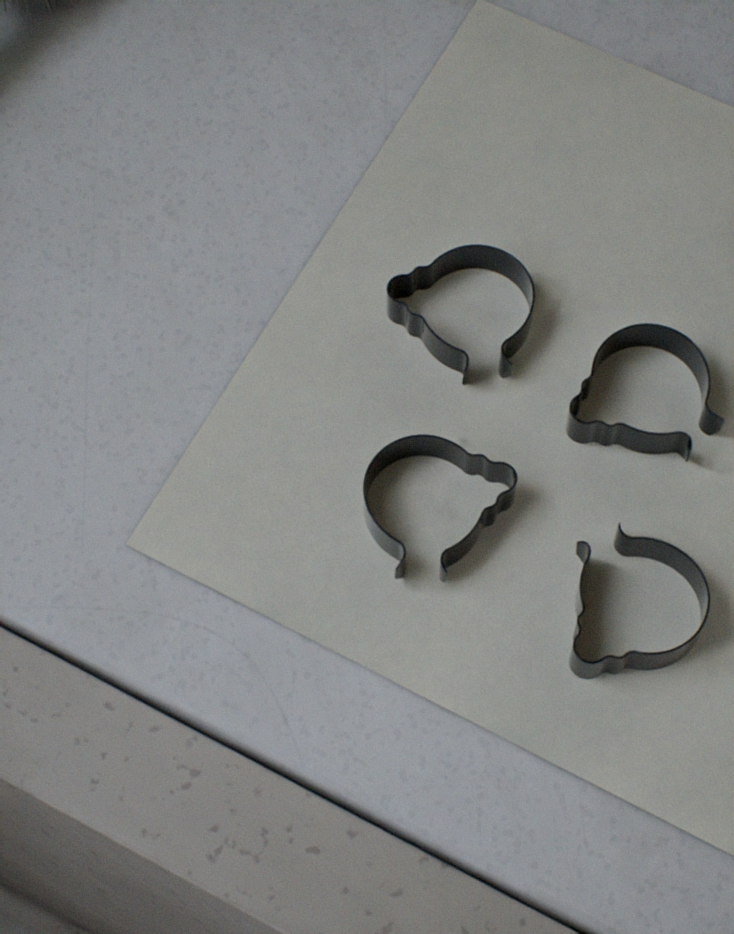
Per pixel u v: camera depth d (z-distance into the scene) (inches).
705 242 22.47
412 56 23.62
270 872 19.36
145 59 23.63
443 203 22.71
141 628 20.60
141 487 21.28
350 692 20.29
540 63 23.52
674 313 22.08
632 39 23.70
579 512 21.08
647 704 20.18
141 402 21.71
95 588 20.80
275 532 21.01
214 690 20.31
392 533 20.99
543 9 23.90
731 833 19.61
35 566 20.90
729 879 19.45
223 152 23.07
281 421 21.56
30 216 22.72
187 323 22.12
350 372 21.80
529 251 22.43
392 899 19.24
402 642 20.48
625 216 22.62
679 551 20.33
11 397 21.75
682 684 20.26
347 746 20.05
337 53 23.65
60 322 22.13
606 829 19.67
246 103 23.35
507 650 20.43
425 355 21.88
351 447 21.42
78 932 26.00
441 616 20.60
